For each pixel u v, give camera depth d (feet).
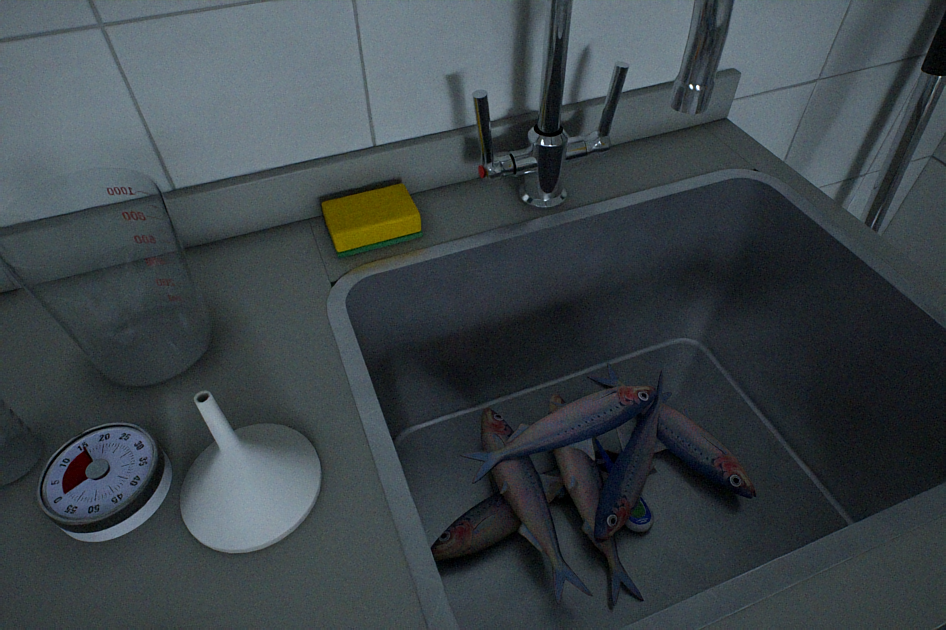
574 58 2.190
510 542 2.271
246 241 2.102
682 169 2.351
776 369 2.481
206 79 1.789
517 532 2.296
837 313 2.137
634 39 2.227
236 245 2.089
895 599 1.298
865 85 2.861
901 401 1.989
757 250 2.417
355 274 1.979
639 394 2.383
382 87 2.003
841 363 2.174
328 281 1.966
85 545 1.399
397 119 2.102
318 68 1.885
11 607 1.311
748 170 2.332
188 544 1.398
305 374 1.718
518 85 2.183
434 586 1.324
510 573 2.196
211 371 1.729
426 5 1.873
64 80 1.658
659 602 2.123
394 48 1.928
